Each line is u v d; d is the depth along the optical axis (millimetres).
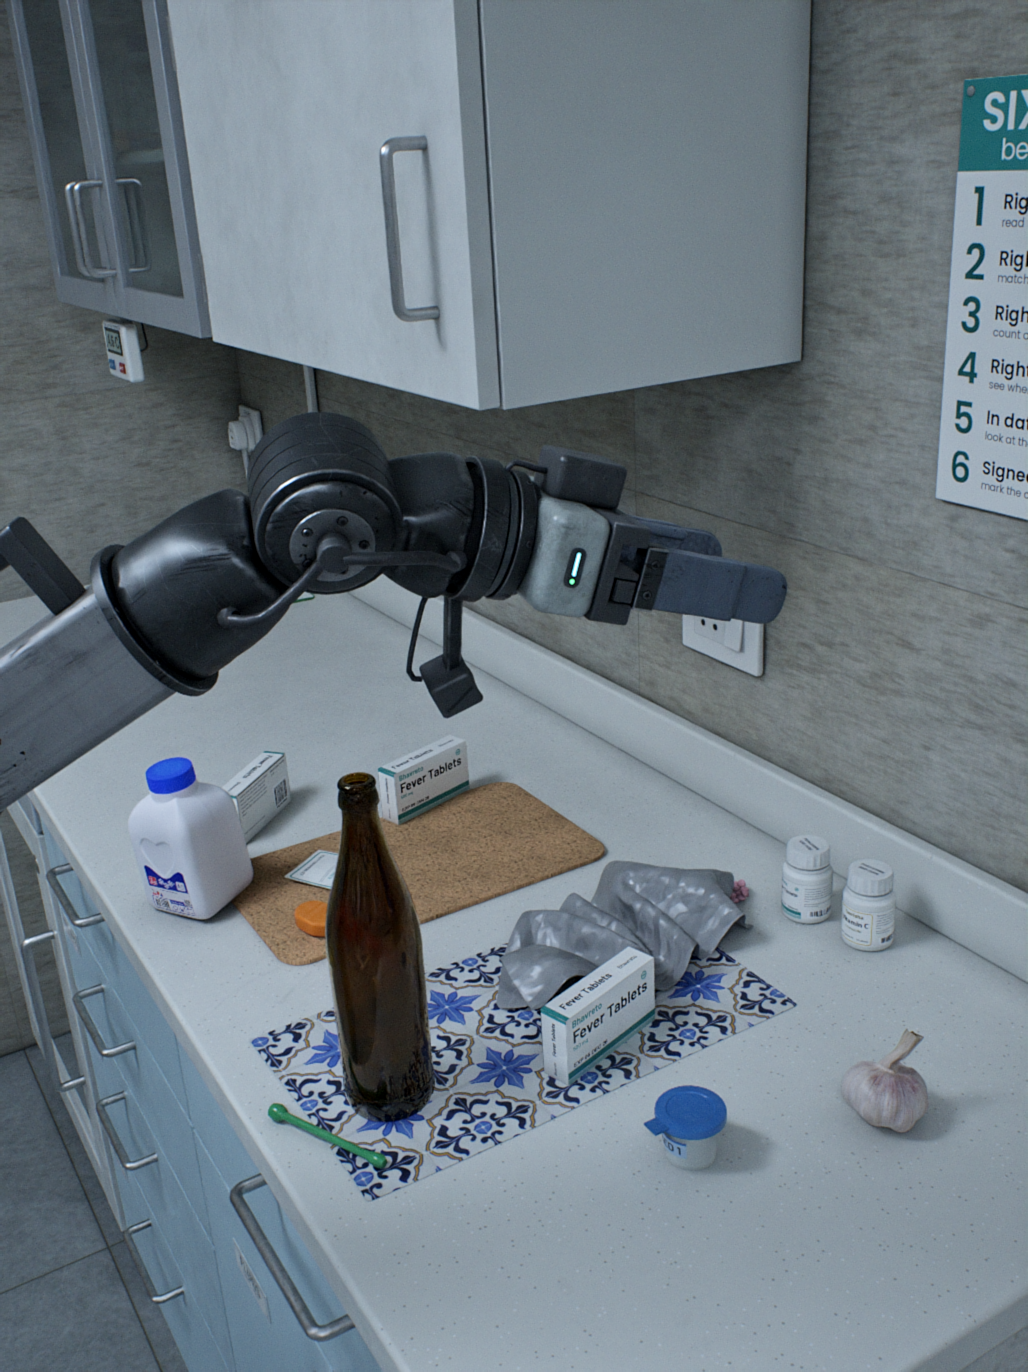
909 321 1035
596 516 618
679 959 1094
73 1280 2008
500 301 978
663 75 992
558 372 1022
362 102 1040
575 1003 978
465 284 970
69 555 2314
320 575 602
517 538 624
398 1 956
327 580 605
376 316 1109
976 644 1055
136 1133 1606
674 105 1004
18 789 643
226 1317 1367
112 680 622
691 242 1049
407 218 1022
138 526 2361
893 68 991
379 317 1105
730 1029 1034
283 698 1724
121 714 628
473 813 1386
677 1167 900
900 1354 754
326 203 1140
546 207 975
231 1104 992
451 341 1009
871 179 1034
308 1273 995
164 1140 1434
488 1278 821
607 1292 806
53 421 2233
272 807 1406
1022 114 901
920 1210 853
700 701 1397
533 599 622
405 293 1054
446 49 916
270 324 1317
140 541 619
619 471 643
